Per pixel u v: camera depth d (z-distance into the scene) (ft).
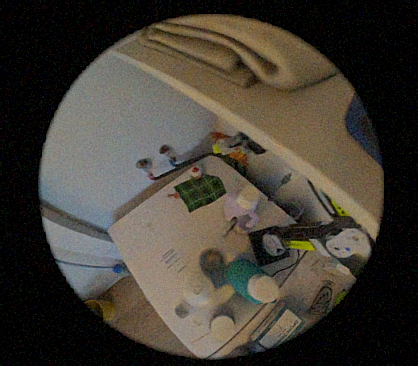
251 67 0.516
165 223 2.231
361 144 0.428
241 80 0.564
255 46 0.436
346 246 0.786
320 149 0.434
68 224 1.725
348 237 0.747
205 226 2.212
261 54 0.451
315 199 2.087
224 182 2.573
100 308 3.988
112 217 2.457
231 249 2.059
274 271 1.914
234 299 1.763
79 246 2.008
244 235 2.150
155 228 2.194
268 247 1.825
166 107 1.821
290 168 2.100
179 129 2.229
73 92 1.018
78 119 1.210
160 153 2.266
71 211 1.770
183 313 1.677
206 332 1.578
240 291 1.272
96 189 1.870
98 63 1.007
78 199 1.750
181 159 2.754
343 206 0.388
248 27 0.421
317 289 1.776
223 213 2.229
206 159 2.812
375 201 0.348
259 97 0.561
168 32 0.739
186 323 1.626
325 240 0.922
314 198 2.092
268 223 2.233
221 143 1.190
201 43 0.622
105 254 2.674
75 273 2.623
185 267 1.946
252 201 1.430
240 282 1.279
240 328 1.599
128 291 4.349
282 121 0.492
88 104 1.193
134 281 4.505
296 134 0.462
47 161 1.189
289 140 0.449
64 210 1.675
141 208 2.343
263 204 2.380
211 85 0.602
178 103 1.902
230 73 0.587
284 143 0.442
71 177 1.508
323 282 1.813
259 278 1.091
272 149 0.476
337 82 0.689
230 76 0.584
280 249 1.735
